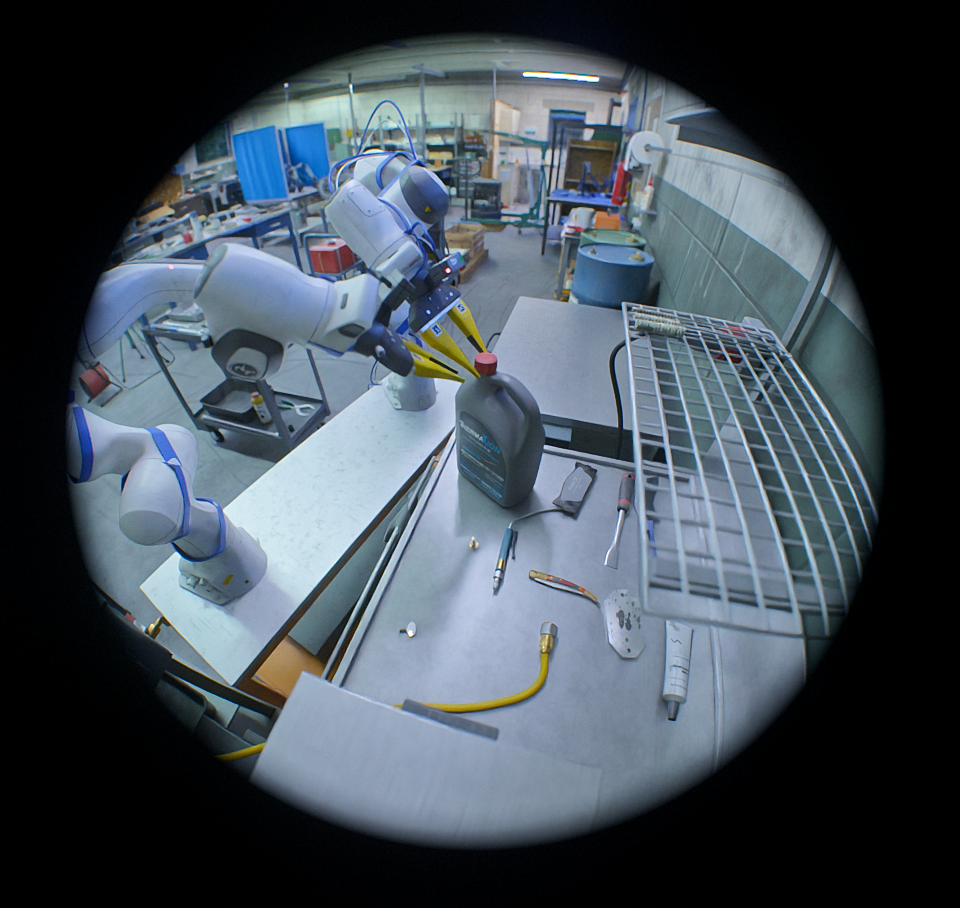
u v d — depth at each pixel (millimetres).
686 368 1066
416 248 503
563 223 6124
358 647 543
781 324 584
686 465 930
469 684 515
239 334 386
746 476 585
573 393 1025
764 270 662
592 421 934
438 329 587
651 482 794
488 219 6006
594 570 655
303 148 5348
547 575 637
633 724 470
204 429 1984
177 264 415
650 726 466
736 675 465
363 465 1063
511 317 1391
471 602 609
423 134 7164
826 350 449
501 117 6816
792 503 287
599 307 1489
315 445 1122
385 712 282
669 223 1543
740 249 785
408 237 553
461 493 783
